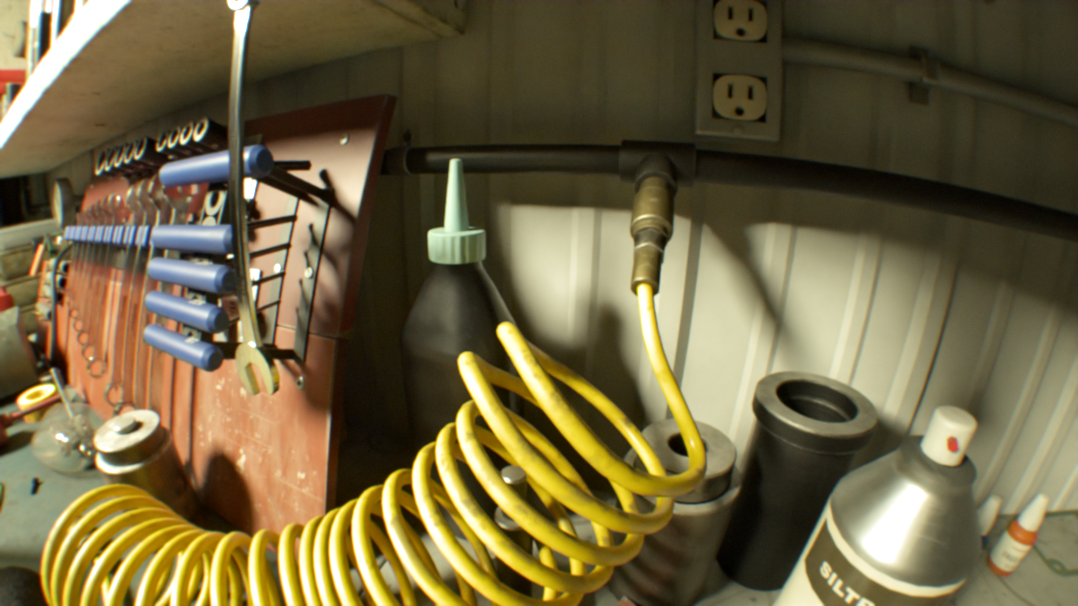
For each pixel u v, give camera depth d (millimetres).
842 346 286
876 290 269
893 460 112
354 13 235
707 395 334
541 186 331
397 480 183
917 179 203
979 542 84
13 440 269
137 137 500
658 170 233
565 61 298
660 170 234
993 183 212
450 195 250
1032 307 217
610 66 289
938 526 86
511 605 134
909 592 84
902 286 260
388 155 306
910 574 85
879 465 118
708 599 238
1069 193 182
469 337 248
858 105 240
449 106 335
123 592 112
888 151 238
